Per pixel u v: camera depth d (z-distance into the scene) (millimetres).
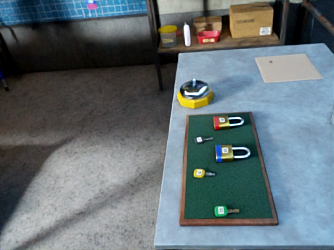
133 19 2274
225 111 907
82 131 1834
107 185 1451
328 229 563
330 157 710
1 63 2534
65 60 2526
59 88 2327
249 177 669
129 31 2334
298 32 2212
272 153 741
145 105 1999
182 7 2196
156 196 1365
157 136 1718
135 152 1626
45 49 2474
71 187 1465
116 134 1774
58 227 1284
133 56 2465
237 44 1893
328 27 1683
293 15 2183
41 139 1811
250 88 999
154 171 1495
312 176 670
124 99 2090
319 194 629
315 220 581
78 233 1249
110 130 1812
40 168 1601
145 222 1259
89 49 2450
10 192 1480
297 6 2143
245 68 1116
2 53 2522
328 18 2942
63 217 1324
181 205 629
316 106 879
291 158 721
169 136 837
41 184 1503
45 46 2457
